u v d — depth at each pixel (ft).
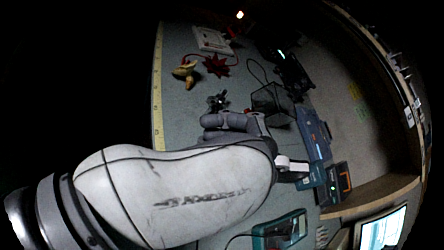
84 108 2.827
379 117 1.017
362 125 1.300
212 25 1.739
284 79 1.722
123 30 4.386
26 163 1.370
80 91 2.883
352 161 1.452
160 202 0.168
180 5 1.775
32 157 1.571
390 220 0.429
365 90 1.176
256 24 1.781
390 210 0.496
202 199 0.196
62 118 2.413
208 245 0.689
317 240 0.990
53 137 2.141
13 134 0.879
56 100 2.400
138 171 0.165
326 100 1.835
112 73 3.532
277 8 2.020
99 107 3.046
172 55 1.143
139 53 4.231
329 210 1.119
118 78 3.568
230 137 0.251
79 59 2.884
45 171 1.755
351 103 1.437
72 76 2.843
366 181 1.185
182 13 1.623
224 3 3.857
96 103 3.036
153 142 0.808
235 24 2.149
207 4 3.831
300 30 1.933
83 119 2.737
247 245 0.769
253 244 0.762
